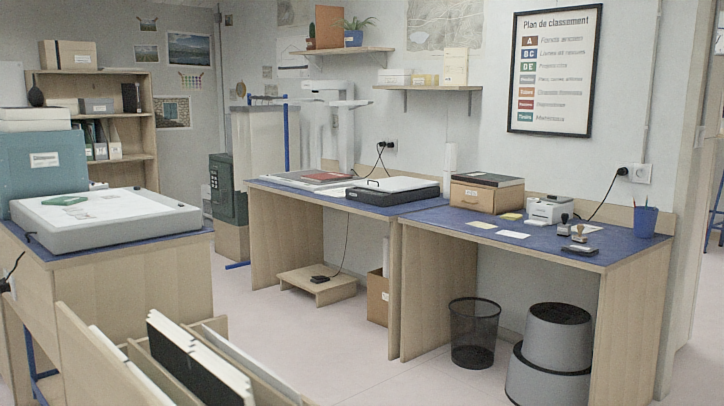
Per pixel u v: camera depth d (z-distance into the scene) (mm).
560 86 2621
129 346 1636
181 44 4797
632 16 2348
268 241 3824
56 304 1485
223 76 4962
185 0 4656
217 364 1276
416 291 2801
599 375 2057
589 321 2367
